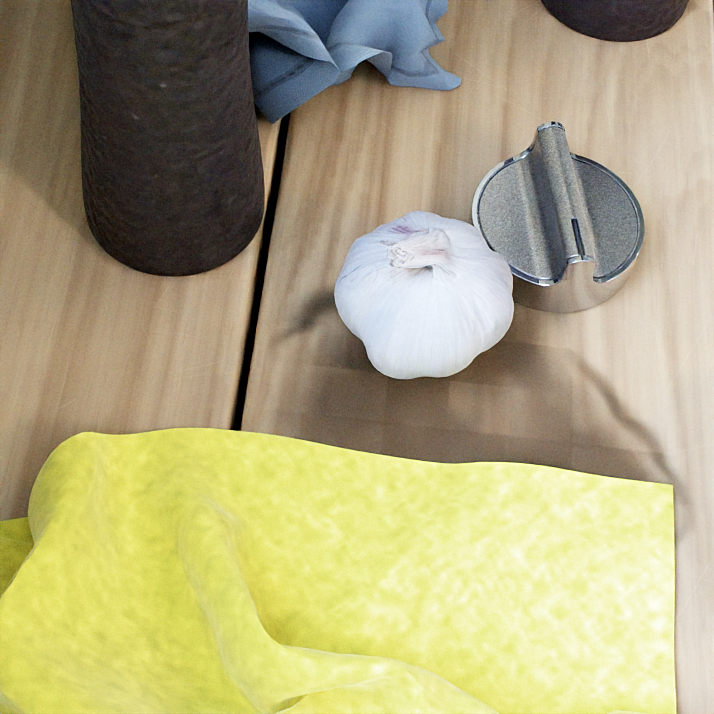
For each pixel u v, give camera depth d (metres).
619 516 0.385
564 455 0.396
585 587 0.373
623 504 0.387
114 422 0.394
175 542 0.369
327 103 0.464
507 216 0.425
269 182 0.447
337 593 0.366
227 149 0.387
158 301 0.417
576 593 0.372
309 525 0.378
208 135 0.377
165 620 0.360
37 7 0.480
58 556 0.343
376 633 0.359
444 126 0.461
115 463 0.381
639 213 0.428
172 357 0.407
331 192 0.443
